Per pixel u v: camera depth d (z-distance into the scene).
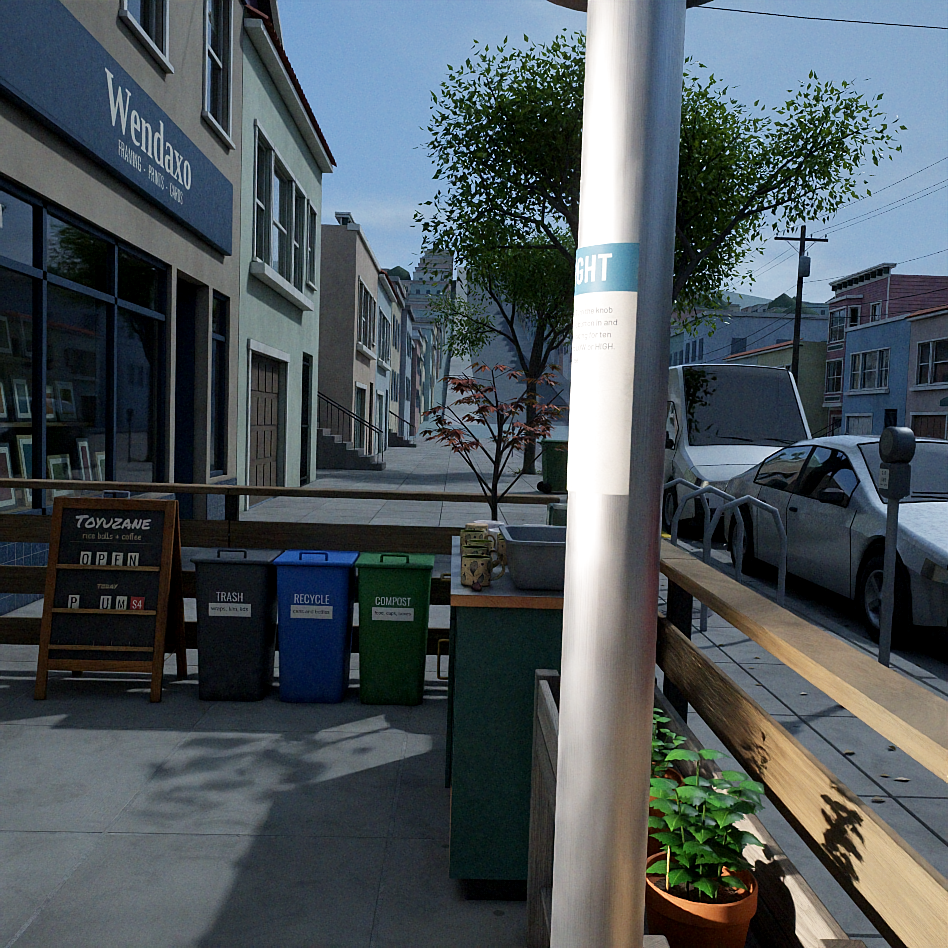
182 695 4.249
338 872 2.649
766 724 1.709
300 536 4.608
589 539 0.557
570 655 0.570
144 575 4.218
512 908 2.485
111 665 4.147
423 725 3.941
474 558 2.623
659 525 0.566
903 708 1.236
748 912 1.262
